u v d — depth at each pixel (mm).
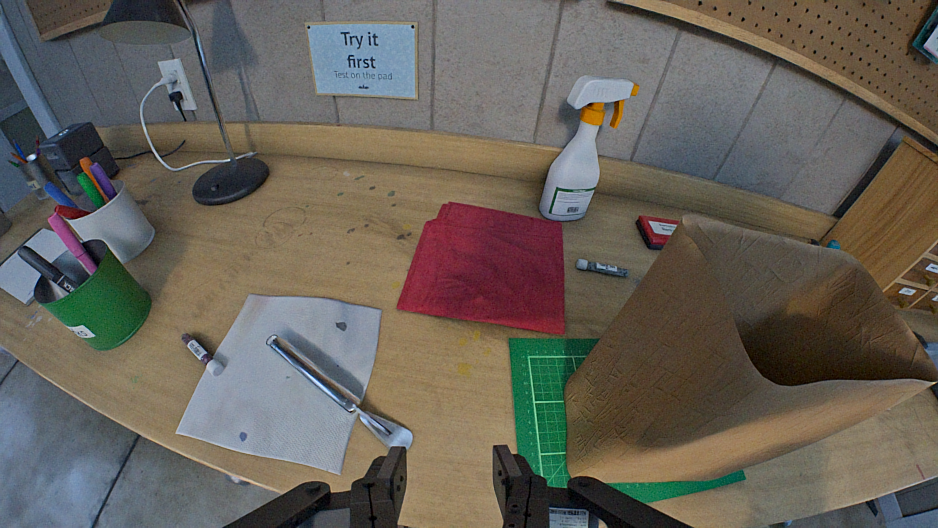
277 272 379
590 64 448
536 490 93
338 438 253
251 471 221
